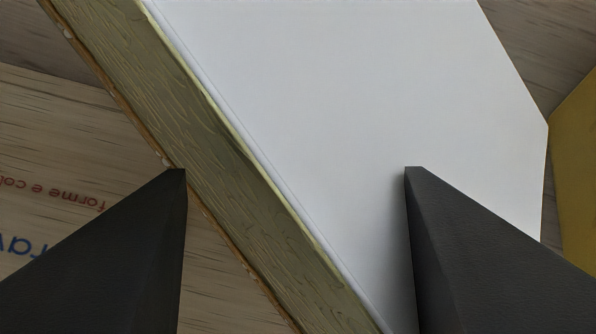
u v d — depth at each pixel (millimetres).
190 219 259
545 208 302
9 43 277
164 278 112
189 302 240
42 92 279
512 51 260
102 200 256
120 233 111
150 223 114
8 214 245
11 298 95
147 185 128
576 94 262
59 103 276
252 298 246
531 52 260
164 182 129
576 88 263
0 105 270
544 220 306
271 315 244
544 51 259
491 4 250
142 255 105
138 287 97
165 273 113
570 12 249
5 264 234
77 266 103
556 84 267
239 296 246
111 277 100
